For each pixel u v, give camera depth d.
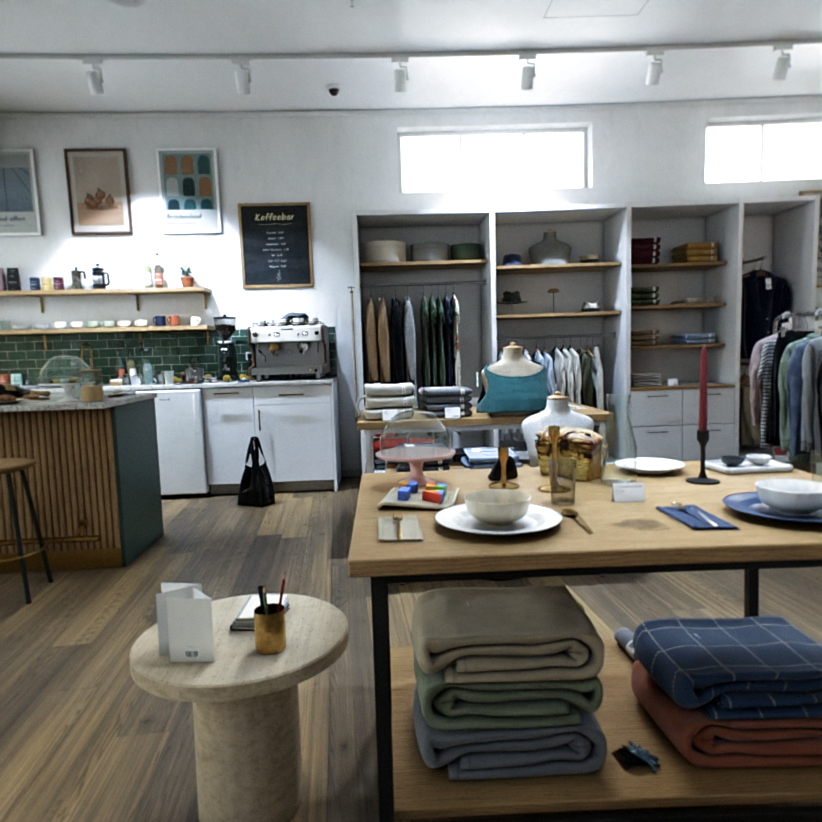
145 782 1.811
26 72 4.840
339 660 2.456
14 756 1.961
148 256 5.734
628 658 1.941
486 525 1.405
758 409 4.194
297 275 5.776
